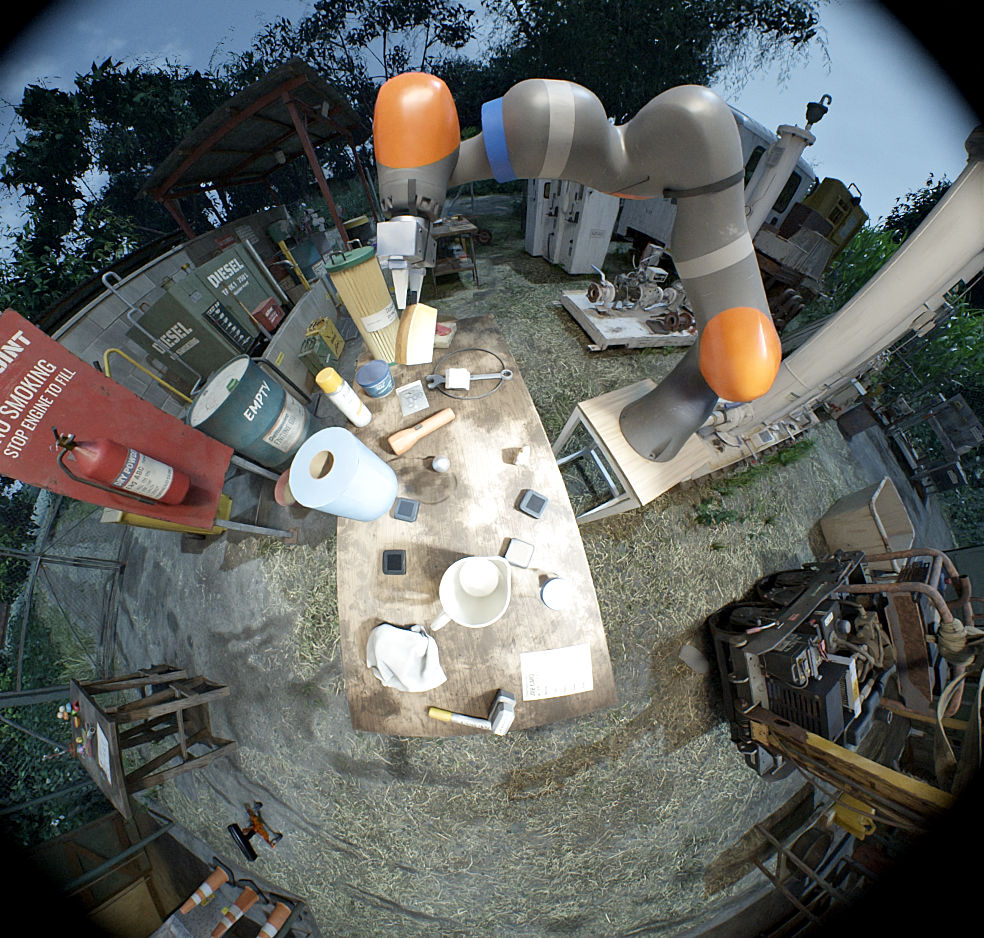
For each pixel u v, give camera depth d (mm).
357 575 436
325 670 888
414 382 689
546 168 185
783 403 623
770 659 316
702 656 671
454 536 462
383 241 229
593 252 2302
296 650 942
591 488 1276
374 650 336
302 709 750
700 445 551
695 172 115
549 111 114
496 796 480
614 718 632
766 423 988
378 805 446
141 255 1105
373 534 480
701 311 256
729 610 730
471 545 449
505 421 586
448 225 2114
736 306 199
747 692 320
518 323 2136
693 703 552
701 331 276
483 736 683
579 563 403
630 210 2298
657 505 1155
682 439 465
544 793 461
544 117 120
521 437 558
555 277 2672
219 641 925
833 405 687
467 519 477
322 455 389
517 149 164
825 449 980
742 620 564
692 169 114
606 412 650
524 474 511
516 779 529
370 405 669
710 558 929
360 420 605
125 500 382
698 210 151
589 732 618
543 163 177
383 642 319
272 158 1671
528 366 1814
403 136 142
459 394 647
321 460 394
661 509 1139
